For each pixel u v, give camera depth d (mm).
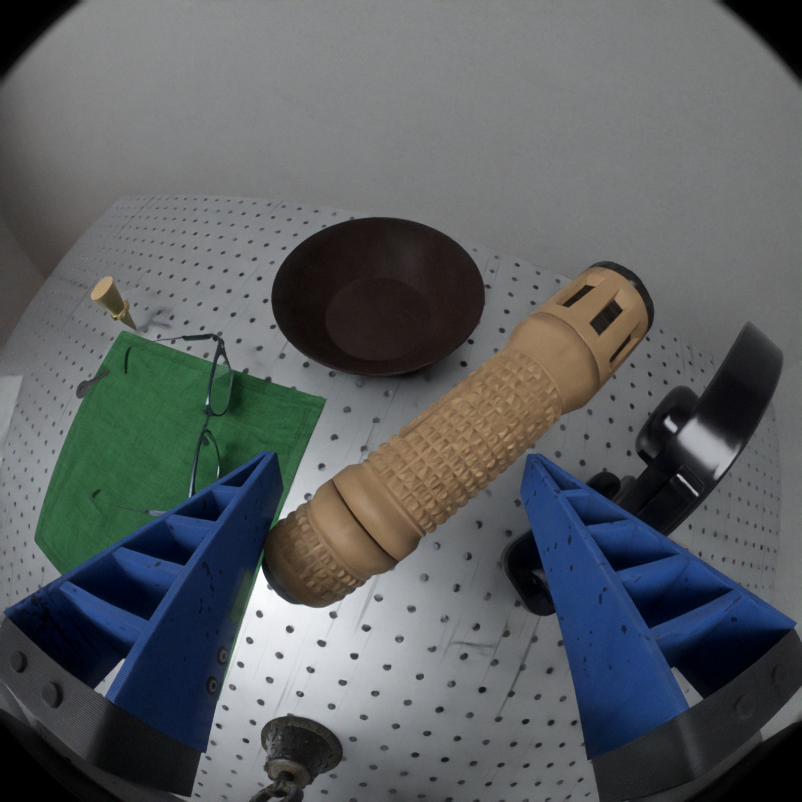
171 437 266
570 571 60
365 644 211
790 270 206
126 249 374
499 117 278
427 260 328
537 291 351
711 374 326
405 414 286
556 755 159
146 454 257
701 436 87
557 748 163
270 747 144
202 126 366
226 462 261
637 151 238
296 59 256
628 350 93
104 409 272
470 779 154
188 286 338
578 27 142
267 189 476
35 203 616
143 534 55
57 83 187
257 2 169
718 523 248
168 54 225
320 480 261
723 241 257
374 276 343
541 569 184
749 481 266
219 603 54
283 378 295
